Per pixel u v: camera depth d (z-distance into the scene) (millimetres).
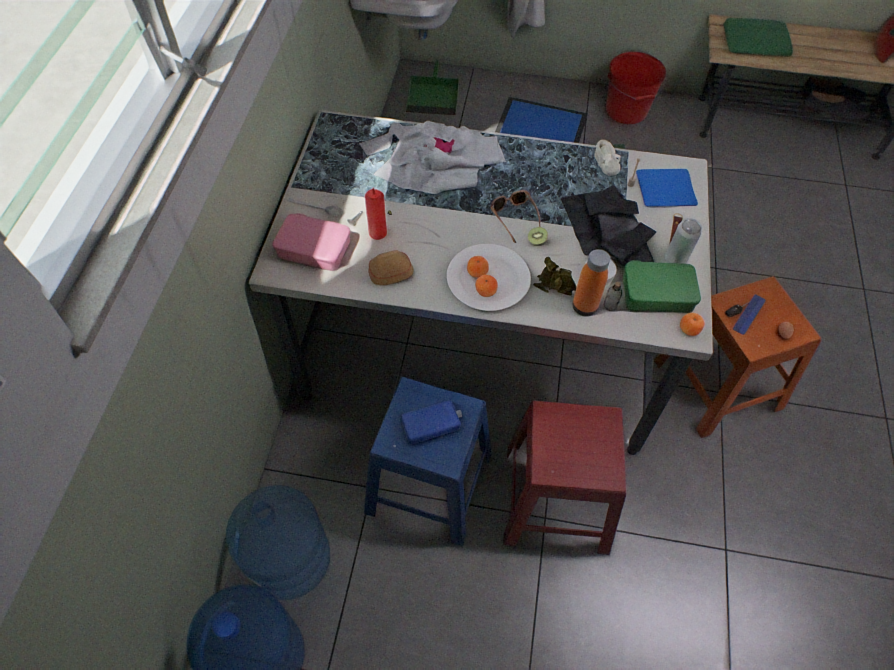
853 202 3274
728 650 2243
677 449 2609
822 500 2509
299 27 2228
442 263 2122
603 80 3699
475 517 2466
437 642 2248
